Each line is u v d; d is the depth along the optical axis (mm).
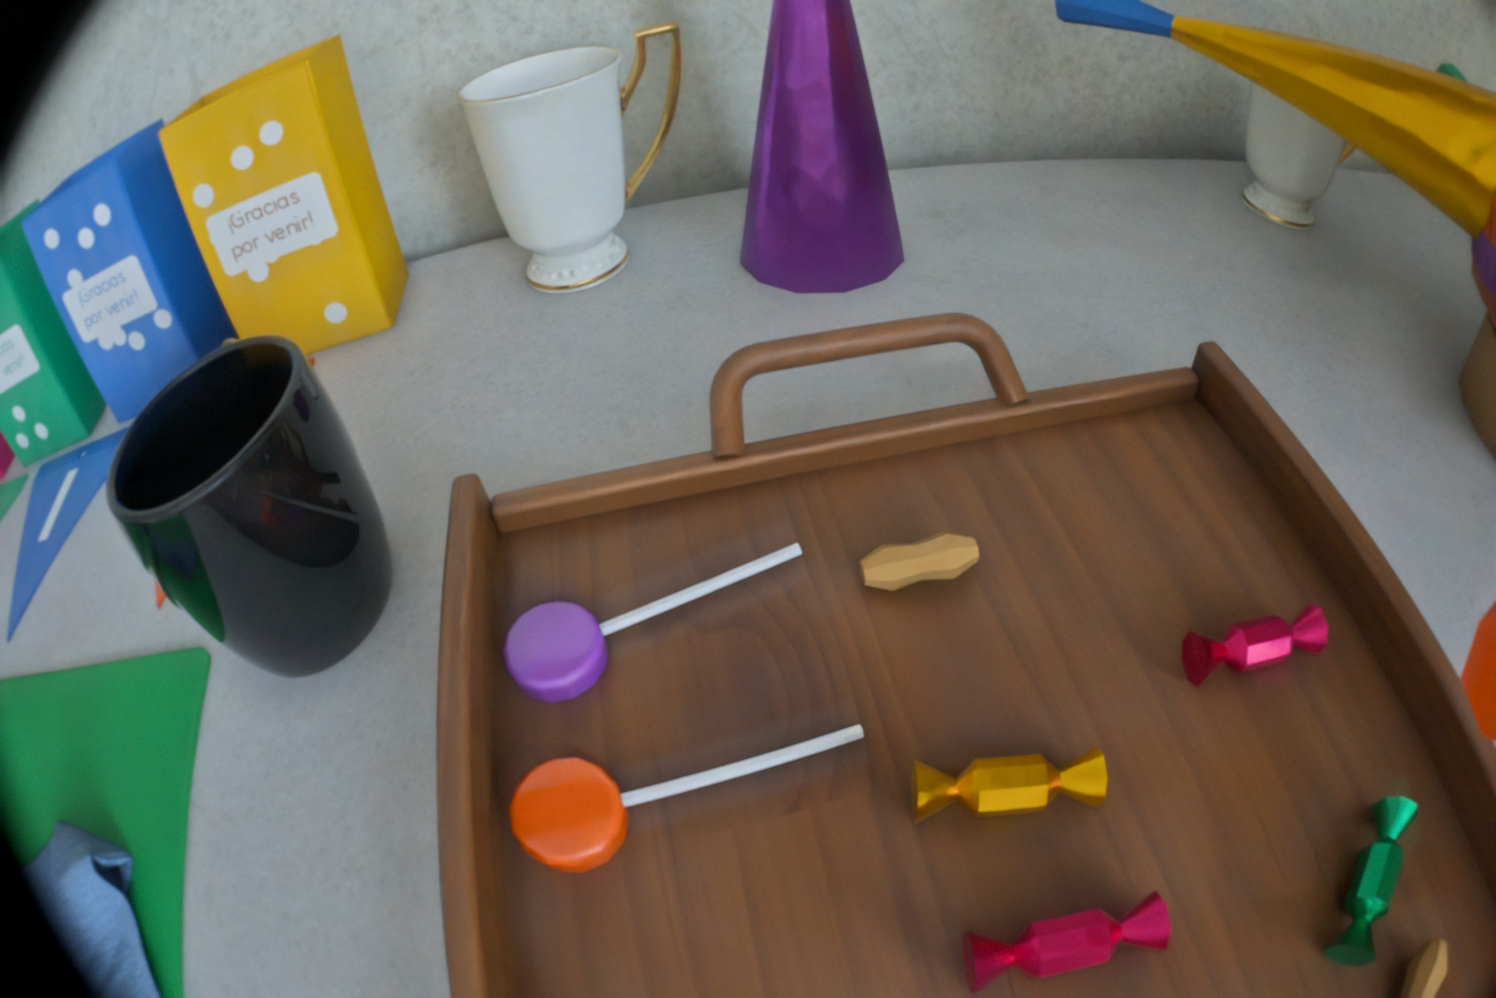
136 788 201
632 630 246
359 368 375
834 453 287
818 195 358
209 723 228
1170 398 307
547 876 190
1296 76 298
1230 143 544
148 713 225
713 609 251
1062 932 159
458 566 237
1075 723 216
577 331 379
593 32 403
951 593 251
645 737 220
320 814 208
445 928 158
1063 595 247
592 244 395
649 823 202
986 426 294
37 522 308
